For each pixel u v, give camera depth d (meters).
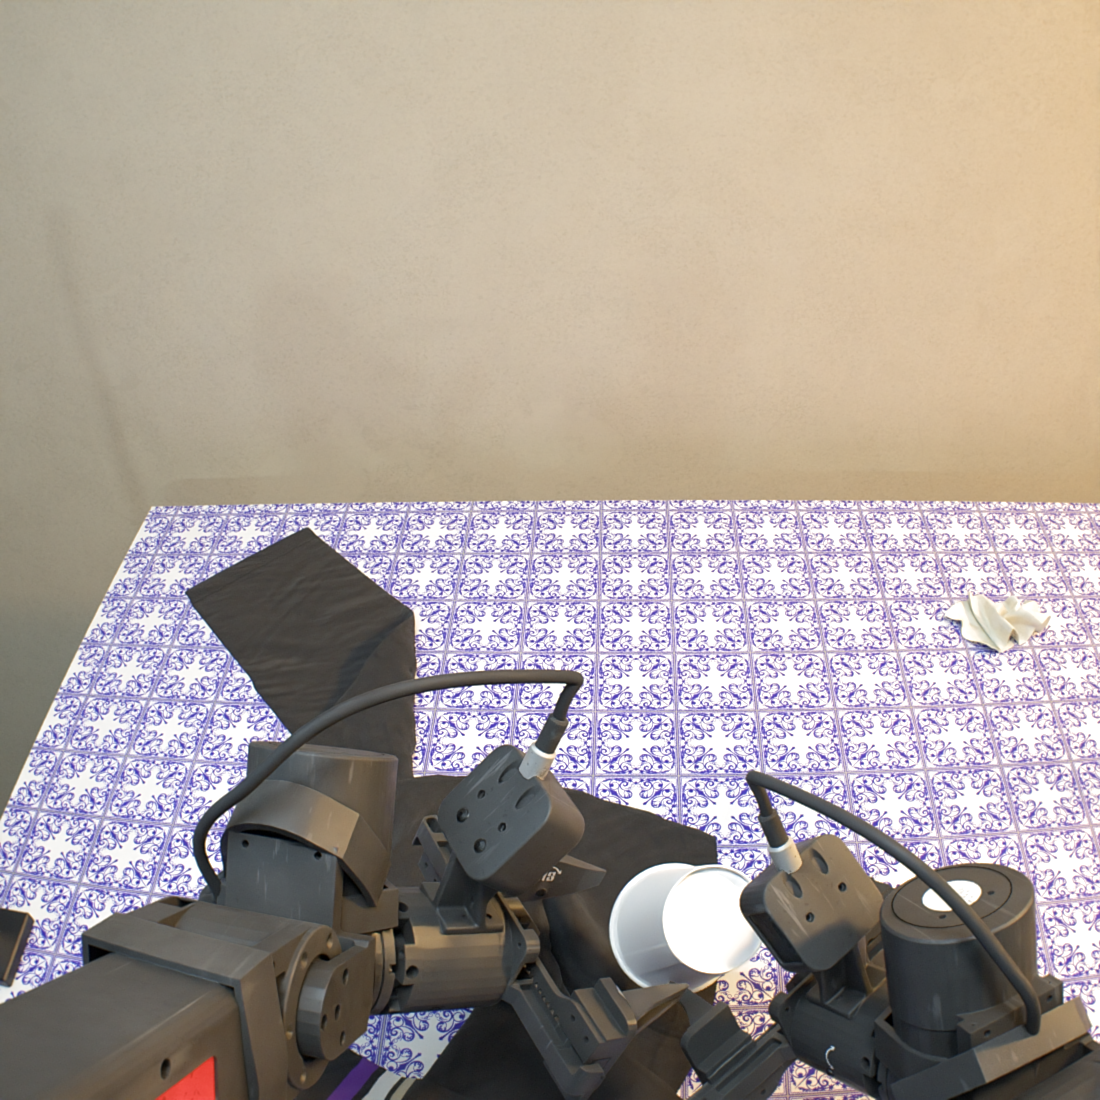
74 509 1.146
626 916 0.542
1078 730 0.740
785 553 0.924
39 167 0.866
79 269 0.940
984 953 0.324
